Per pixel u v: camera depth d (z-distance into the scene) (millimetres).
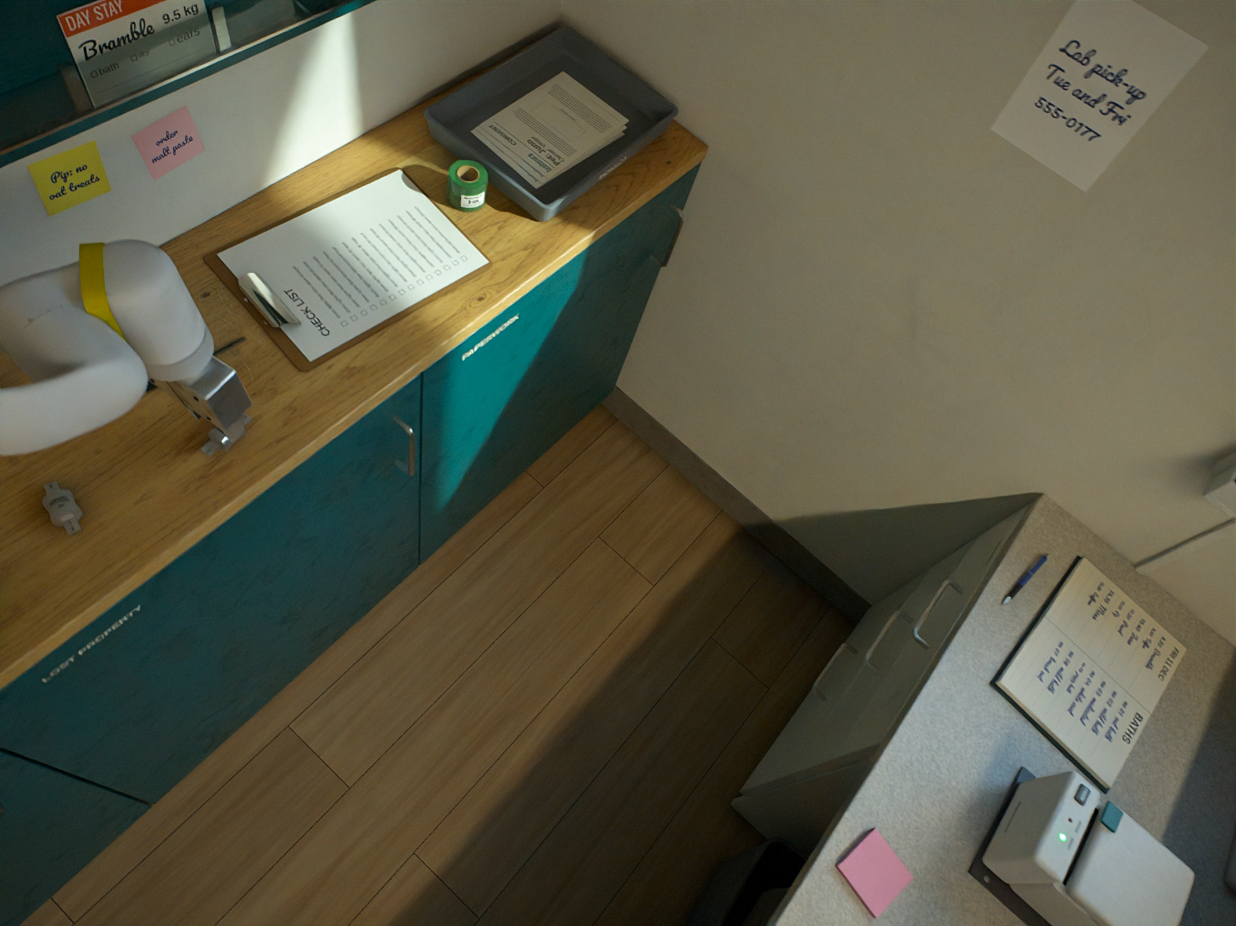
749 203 1496
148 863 1570
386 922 1613
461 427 1459
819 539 2004
